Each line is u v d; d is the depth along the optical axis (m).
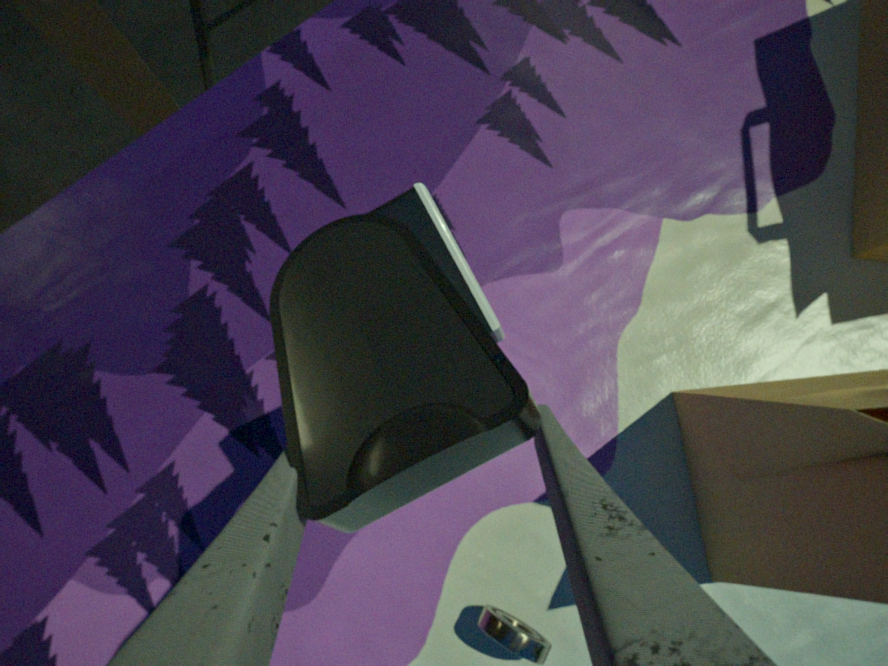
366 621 0.542
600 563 0.102
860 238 0.596
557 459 0.131
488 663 0.527
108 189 0.676
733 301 0.598
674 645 0.087
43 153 1.752
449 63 0.692
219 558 0.111
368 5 0.720
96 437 0.602
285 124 0.684
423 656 0.531
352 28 0.713
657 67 0.673
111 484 0.589
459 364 0.135
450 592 0.543
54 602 0.563
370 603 0.545
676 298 0.602
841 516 0.361
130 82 0.920
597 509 0.115
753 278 0.602
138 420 0.604
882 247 0.574
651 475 0.559
